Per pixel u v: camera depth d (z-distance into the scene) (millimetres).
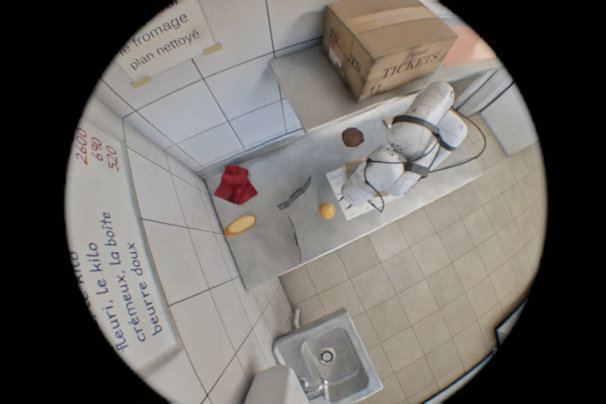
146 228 436
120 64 356
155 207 504
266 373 560
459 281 1731
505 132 1895
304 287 1724
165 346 317
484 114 2048
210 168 912
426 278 1739
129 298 295
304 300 1702
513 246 1792
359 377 912
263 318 926
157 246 449
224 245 874
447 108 453
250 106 687
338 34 440
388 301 1701
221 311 598
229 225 910
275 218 938
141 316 301
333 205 951
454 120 511
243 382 509
